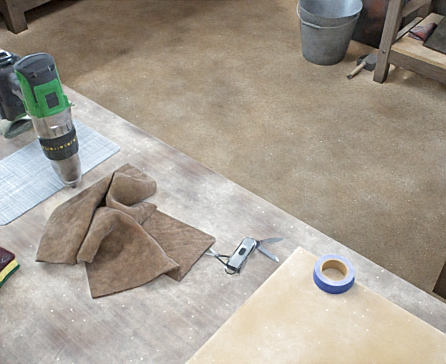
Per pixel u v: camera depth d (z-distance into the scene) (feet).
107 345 2.236
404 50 7.857
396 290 2.411
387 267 5.875
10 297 2.412
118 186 2.695
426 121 7.720
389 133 7.535
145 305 2.373
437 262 5.915
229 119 7.815
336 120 7.765
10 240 2.652
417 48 7.886
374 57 8.852
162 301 2.386
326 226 6.313
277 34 9.578
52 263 2.510
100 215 2.568
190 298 2.396
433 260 5.935
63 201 2.840
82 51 9.246
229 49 9.229
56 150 2.670
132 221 2.559
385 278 2.459
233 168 7.057
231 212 2.767
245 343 2.232
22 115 3.068
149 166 3.028
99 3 10.548
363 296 2.389
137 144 3.169
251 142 7.434
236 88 8.381
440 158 7.144
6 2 9.282
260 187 6.796
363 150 7.282
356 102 8.074
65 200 2.845
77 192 2.887
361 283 2.441
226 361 2.177
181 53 9.155
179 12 10.231
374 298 2.381
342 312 2.332
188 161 3.054
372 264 2.517
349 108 7.968
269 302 2.374
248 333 2.265
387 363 2.161
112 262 2.526
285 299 2.384
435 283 5.716
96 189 2.690
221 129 7.650
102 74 8.719
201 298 2.395
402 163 7.084
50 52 9.236
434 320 2.300
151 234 2.648
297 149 7.315
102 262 2.529
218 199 2.835
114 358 2.193
